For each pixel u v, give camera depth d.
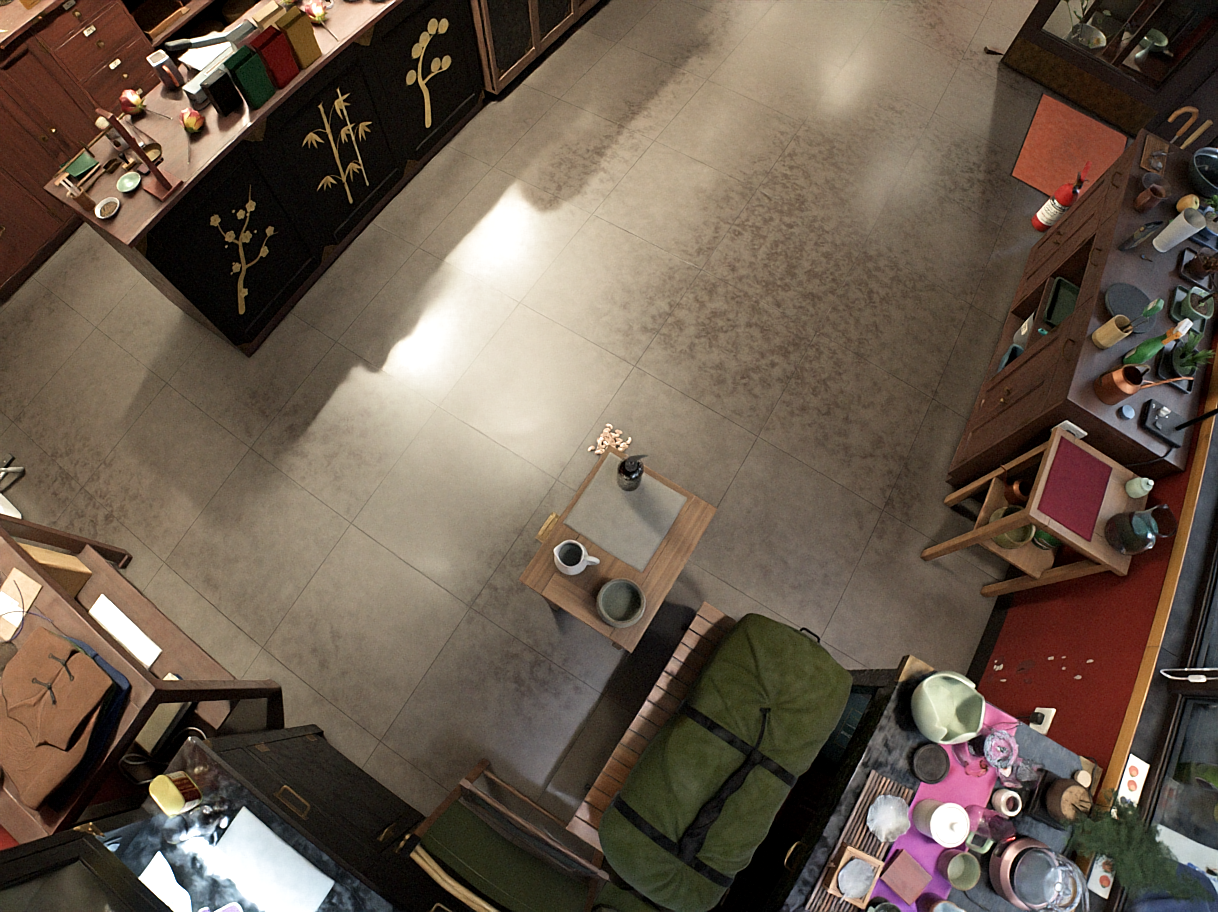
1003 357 2.570
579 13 3.270
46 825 1.332
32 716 1.347
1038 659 1.859
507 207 2.919
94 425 2.527
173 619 2.260
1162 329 1.796
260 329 2.595
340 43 2.133
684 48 3.336
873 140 3.126
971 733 1.238
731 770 1.516
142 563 2.329
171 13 2.796
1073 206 2.502
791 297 2.774
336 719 2.161
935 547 2.290
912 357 2.686
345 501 2.434
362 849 1.503
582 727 2.174
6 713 1.356
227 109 1.995
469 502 2.442
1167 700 1.357
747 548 2.397
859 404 2.605
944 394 2.629
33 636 1.410
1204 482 1.552
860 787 1.342
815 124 3.151
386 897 1.321
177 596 2.290
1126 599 1.608
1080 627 1.742
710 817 1.451
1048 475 1.725
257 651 2.232
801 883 1.272
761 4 3.503
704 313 2.736
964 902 1.252
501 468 2.489
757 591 2.343
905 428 2.572
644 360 2.655
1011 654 2.024
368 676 2.216
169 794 1.298
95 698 1.362
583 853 2.030
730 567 2.372
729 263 2.828
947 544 2.194
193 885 1.300
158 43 2.739
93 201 1.867
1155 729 1.334
